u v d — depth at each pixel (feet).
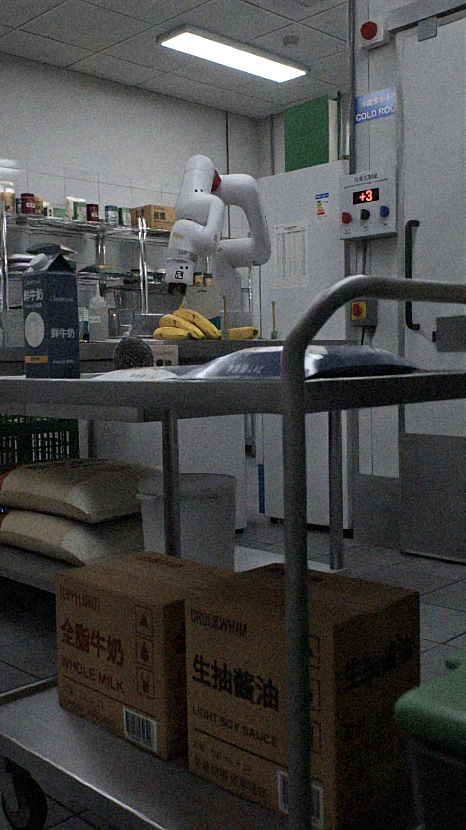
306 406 2.956
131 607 4.411
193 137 22.826
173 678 4.297
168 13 16.879
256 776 3.839
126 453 11.313
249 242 7.784
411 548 11.149
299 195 12.613
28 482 8.534
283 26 17.665
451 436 10.618
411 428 11.039
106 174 20.878
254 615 3.788
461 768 1.769
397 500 11.610
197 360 6.874
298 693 3.000
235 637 3.875
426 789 1.843
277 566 4.492
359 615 3.634
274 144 24.127
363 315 11.560
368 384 3.196
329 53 19.300
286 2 16.412
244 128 24.164
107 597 4.559
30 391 4.121
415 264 10.842
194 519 7.136
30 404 7.551
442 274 10.573
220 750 3.991
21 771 4.930
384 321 11.590
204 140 23.108
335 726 3.523
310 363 3.442
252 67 19.649
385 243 11.500
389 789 3.832
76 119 20.220
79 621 4.760
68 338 4.737
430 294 3.110
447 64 10.350
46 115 19.647
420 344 10.863
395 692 3.834
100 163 20.743
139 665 4.386
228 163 23.639
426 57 10.549
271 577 4.273
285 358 2.931
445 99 10.397
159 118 21.987
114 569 4.965
